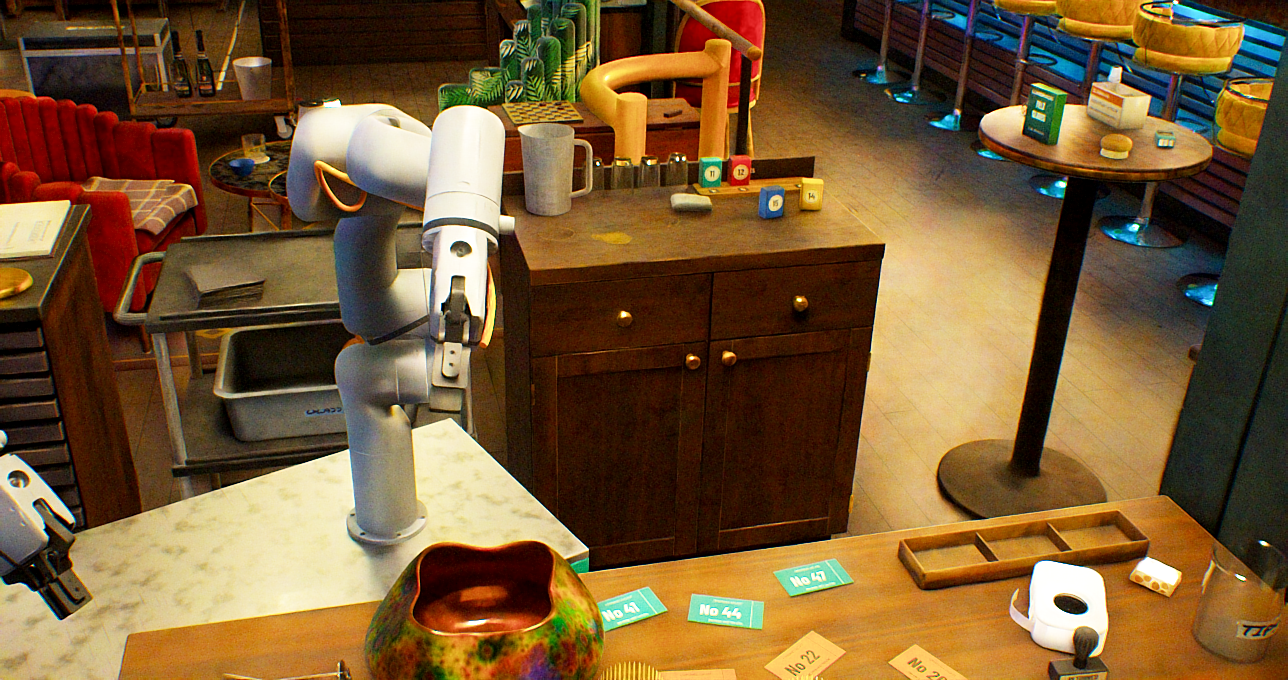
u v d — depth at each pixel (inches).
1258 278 58.61
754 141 244.98
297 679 51.57
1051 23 248.57
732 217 106.26
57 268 90.75
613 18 192.95
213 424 101.72
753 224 104.81
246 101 230.35
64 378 91.94
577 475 105.27
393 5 290.62
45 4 343.88
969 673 52.91
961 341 163.24
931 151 241.66
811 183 107.14
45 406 88.66
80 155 162.82
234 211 201.56
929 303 174.35
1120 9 199.42
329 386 97.95
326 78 282.61
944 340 163.39
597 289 97.13
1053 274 118.37
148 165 164.54
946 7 292.62
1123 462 136.01
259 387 107.41
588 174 104.39
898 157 237.52
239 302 93.12
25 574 47.32
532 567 54.41
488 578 54.83
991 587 58.44
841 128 255.02
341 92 271.64
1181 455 65.38
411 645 46.35
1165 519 64.05
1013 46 255.74
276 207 203.76
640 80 136.41
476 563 54.52
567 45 164.41
